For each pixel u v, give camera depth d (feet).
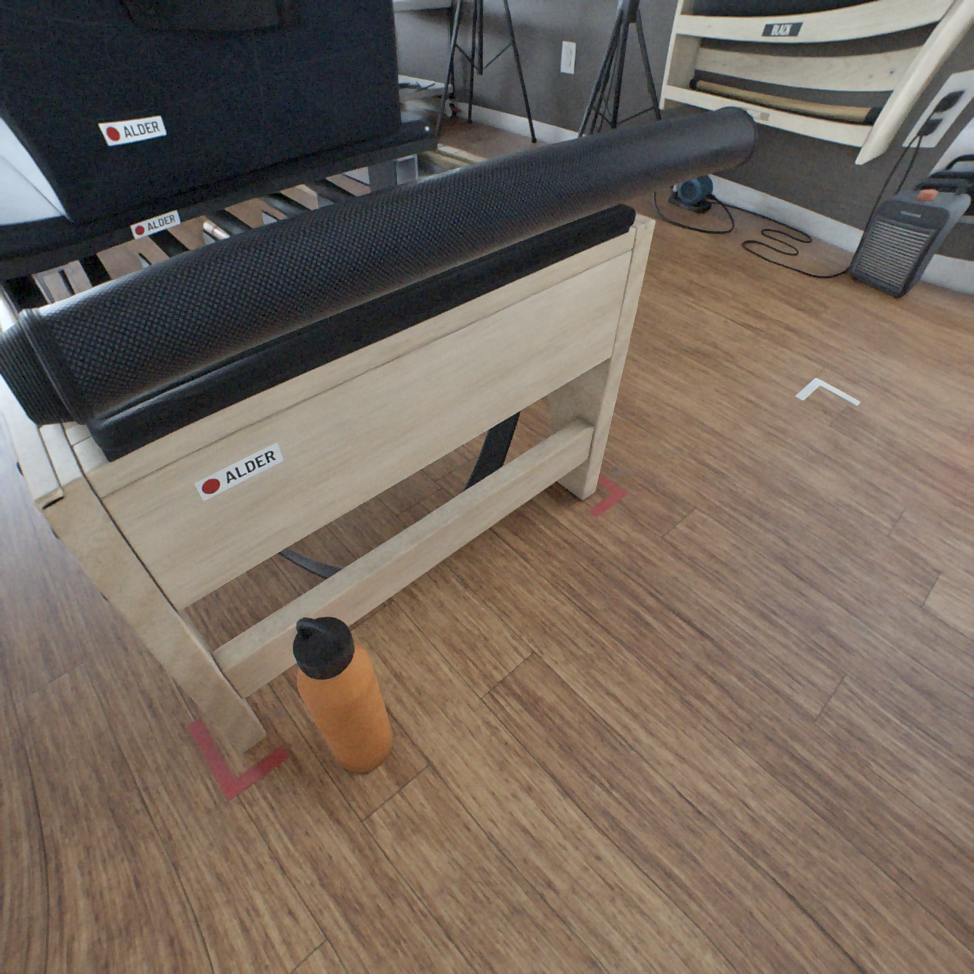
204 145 1.849
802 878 1.906
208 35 1.685
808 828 2.018
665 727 2.315
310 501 1.702
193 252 0.808
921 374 4.093
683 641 2.584
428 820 2.076
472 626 2.631
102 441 1.144
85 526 1.245
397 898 1.890
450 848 2.010
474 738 2.285
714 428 3.611
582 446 2.801
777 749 2.238
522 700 2.393
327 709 1.729
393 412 1.731
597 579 2.814
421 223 0.960
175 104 1.718
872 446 3.509
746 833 2.020
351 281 0.916
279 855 1.975
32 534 2.988
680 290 4.868
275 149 2.032
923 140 4.825
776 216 6.047
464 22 7.850
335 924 1.824
